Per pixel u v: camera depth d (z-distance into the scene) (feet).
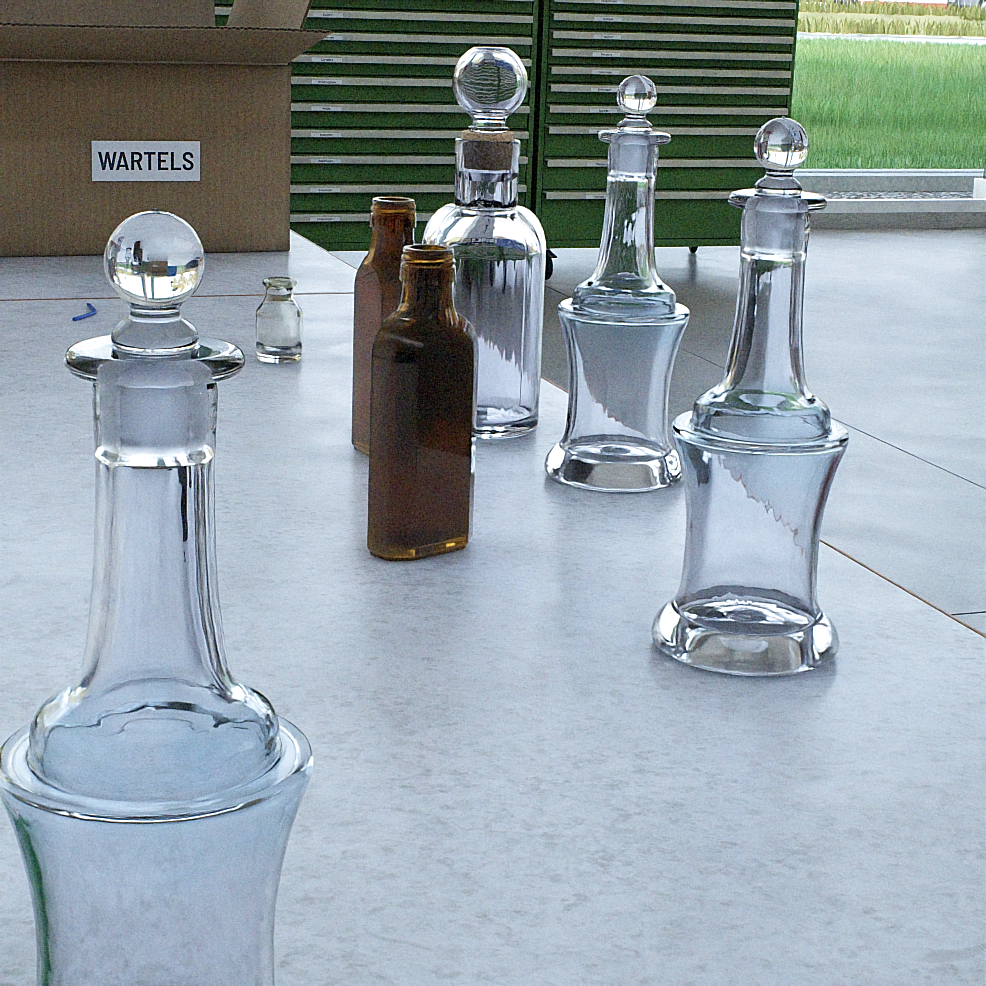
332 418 4.287
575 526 3.526
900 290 24.480
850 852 2.252
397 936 2.019
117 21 7.242
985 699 2.749
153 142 6.420
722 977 1.961
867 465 15.605
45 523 3.424
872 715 2.674
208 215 6.557
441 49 22.952
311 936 2.012
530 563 3.298
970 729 2.637
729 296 23.541
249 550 3.312
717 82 24.217
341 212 23.067
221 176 6.541
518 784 2.405
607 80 23.734
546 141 23.679
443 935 2.024
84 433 4.072
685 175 24.402
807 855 2.240
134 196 6.449
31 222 6.342
